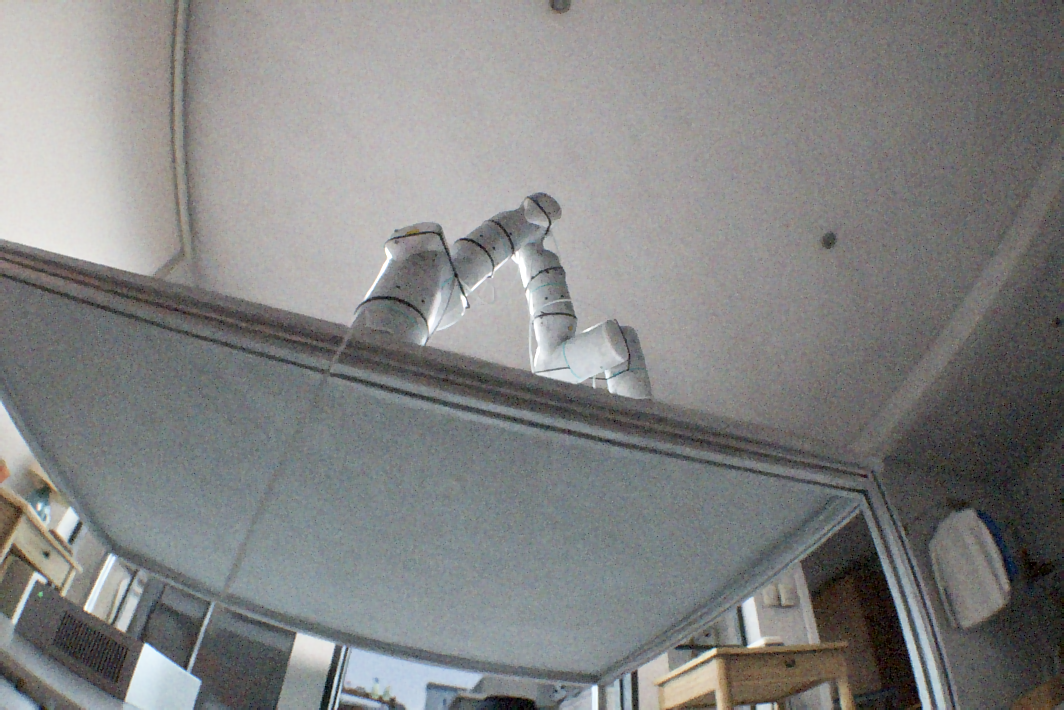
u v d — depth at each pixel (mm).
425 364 574
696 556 857
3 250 461
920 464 3206
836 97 1636
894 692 2762
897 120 1638
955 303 2219
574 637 1181
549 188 2059
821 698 1587
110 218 1490
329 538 896
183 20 1382
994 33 1195
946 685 385
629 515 766
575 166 1986
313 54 1654
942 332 2342
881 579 4080
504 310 2497
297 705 1185
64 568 1042
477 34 1624
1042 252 1694
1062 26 977
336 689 1329
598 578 925
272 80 1716
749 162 1897
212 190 2060
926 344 2435
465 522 805
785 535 808
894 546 559
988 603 1741
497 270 2346
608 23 1571
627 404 608
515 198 2098
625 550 844
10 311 548
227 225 2197
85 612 602
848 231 2046
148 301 512
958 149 1645
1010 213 1781
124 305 487
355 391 614
